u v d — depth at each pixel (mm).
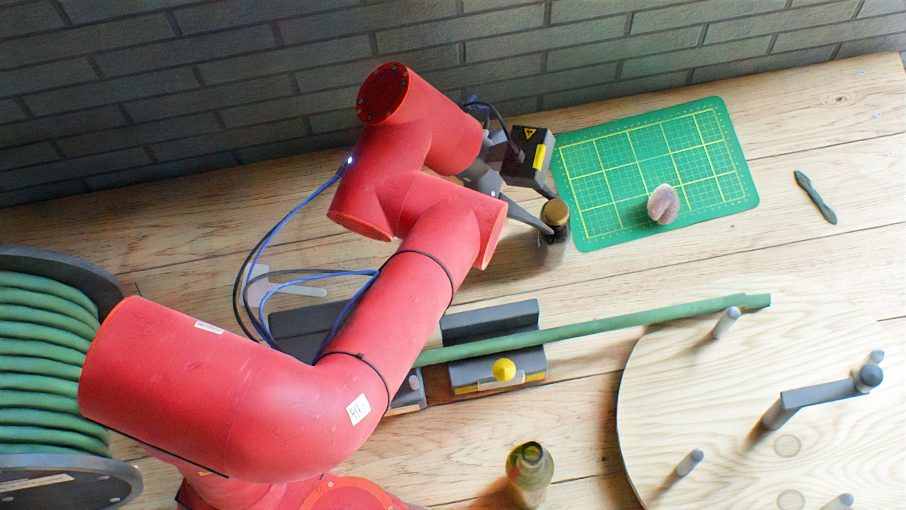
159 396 1054
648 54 1730
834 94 1825
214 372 1056
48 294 1413
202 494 1348
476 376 1648
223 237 1780
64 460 1307
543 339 1634
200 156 1776
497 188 1546
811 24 1732
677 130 1809
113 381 1061
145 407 1059
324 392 1074
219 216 1790
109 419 1082
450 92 1731
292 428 1050
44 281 1408
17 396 1329
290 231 1780
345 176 1410
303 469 1069
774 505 1587
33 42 1418
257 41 1509
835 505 1510
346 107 1716
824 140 1802
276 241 1776
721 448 1613
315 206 1791
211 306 1747
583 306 1732
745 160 1791
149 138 1695
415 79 1408
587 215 1771
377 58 1603
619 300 1733
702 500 1592
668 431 1622
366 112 1421
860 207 1767
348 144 1829
